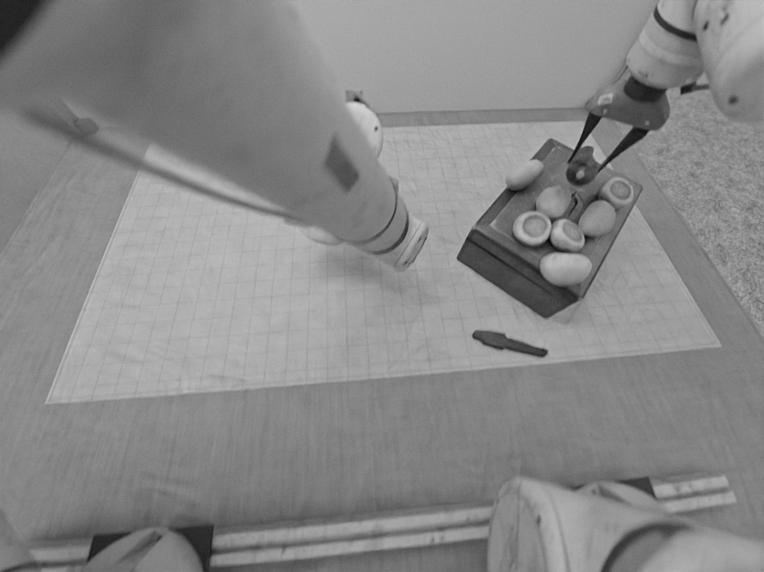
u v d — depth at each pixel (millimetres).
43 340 604
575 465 515
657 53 329
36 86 65
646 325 637
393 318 637
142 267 686
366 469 509
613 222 553
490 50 818
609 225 548
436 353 603
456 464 514
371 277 682
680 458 520
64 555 417
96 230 735
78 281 668
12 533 301
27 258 695
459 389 572
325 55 797
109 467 503
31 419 535
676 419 550
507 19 752
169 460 510
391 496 491
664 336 625
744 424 547
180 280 672
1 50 56
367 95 908
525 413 553
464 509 454
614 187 598
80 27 59
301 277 680
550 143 705
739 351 613
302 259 702
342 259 704
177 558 389
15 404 546
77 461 506
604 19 766
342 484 498
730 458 520
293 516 477
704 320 644
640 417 552
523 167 582
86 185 806
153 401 554
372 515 467
